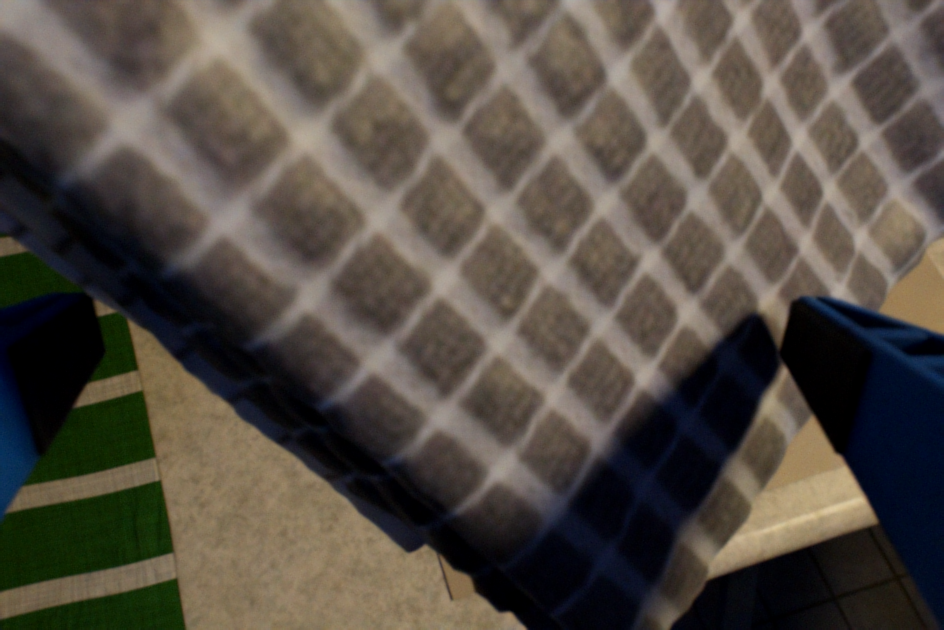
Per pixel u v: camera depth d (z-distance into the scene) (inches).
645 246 4.23
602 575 4.26
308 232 3.16
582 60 3.77
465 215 3.59
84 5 2.66
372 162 3.29
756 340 4.76
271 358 3.26
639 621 4.42
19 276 18.73
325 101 3.12
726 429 4.66
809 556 50.87
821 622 49.65
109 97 2.73
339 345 3.35
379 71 3.25
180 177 2.88
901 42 5.08
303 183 3.12
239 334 3.17
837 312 4.32
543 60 3.66
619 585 4.32
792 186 4.84
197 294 3.04
